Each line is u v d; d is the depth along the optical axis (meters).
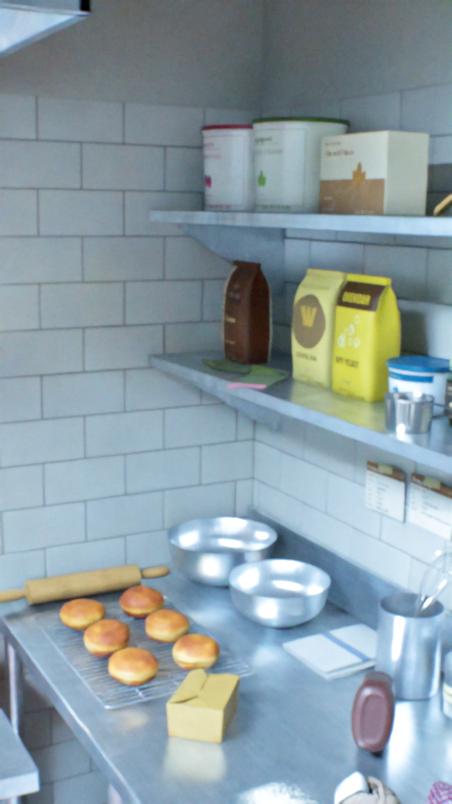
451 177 1.750
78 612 1.948
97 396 2.245
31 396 2.167
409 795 1.446
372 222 1.462
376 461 2.022
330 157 1.740
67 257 2.148
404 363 1.634
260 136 1.857
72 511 2.268
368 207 1.655
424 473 1.888
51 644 1.934
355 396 1.744
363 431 1.527
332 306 1.829
